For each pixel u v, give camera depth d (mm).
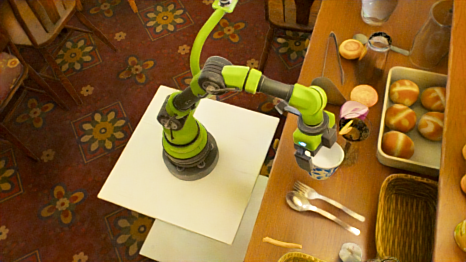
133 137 1335
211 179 1242
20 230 1954
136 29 2578
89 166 2106
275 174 1056
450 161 779
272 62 2376
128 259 1853
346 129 924
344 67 1216
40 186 2065
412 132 1085
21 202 2028
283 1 1780
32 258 1883
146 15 2635
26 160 2147
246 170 1250
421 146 1062
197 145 1132
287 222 990
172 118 979
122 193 1237
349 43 1220
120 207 1982
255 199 1945
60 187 2056
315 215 994
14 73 1864
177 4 2669
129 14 2650
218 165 1265
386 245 942
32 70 1946
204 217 1183
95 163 2112
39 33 1982
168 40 2514
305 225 984
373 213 988
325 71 1213
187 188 1232
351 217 986
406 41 1252
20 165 2134
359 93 1125
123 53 2483
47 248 1902
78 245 1900
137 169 1275
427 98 1088
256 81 781
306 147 849
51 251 1893
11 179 2096
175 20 2597
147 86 2344
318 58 1239
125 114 2255
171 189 1234
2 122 2074
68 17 2045
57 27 1997
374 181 1029
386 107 1127
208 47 2465
